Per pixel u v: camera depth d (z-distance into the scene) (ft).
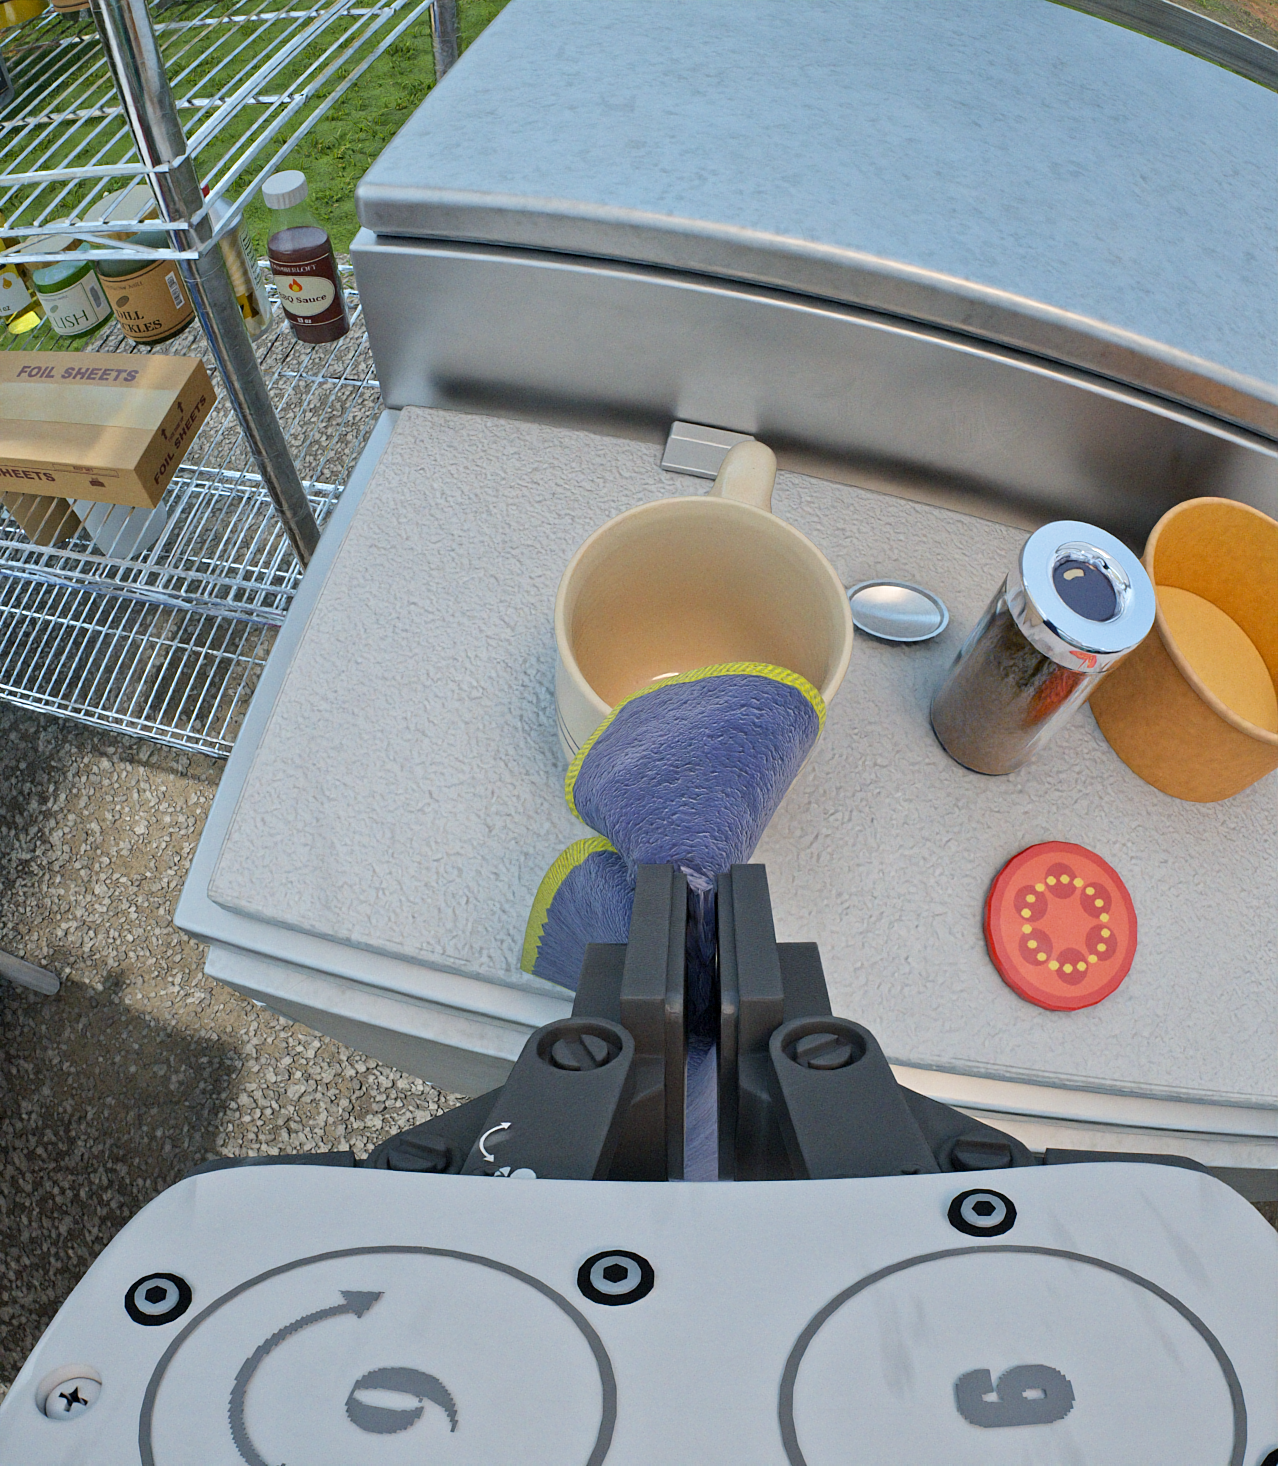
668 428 1.463
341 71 6.998
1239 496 1.258
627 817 0.528
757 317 1.219
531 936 0.800
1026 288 1.100
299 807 1.176
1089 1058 1.092
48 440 2.474
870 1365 0.166
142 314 2.728
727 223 1.112
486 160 1.152
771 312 1.206
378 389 5.272
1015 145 1.267
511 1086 0.314
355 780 1.195
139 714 4.384
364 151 6.377
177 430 2.607
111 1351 0.165
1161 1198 0.211
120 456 2.449
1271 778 1.262
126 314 2.720
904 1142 0.278
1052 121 1.324
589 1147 0.284
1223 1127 1.114
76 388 2.561
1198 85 1.517
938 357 1.205
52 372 2.594
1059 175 1.241
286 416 5.173
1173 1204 0.208
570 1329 0.181
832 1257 0.202
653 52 1.316
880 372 1.258
